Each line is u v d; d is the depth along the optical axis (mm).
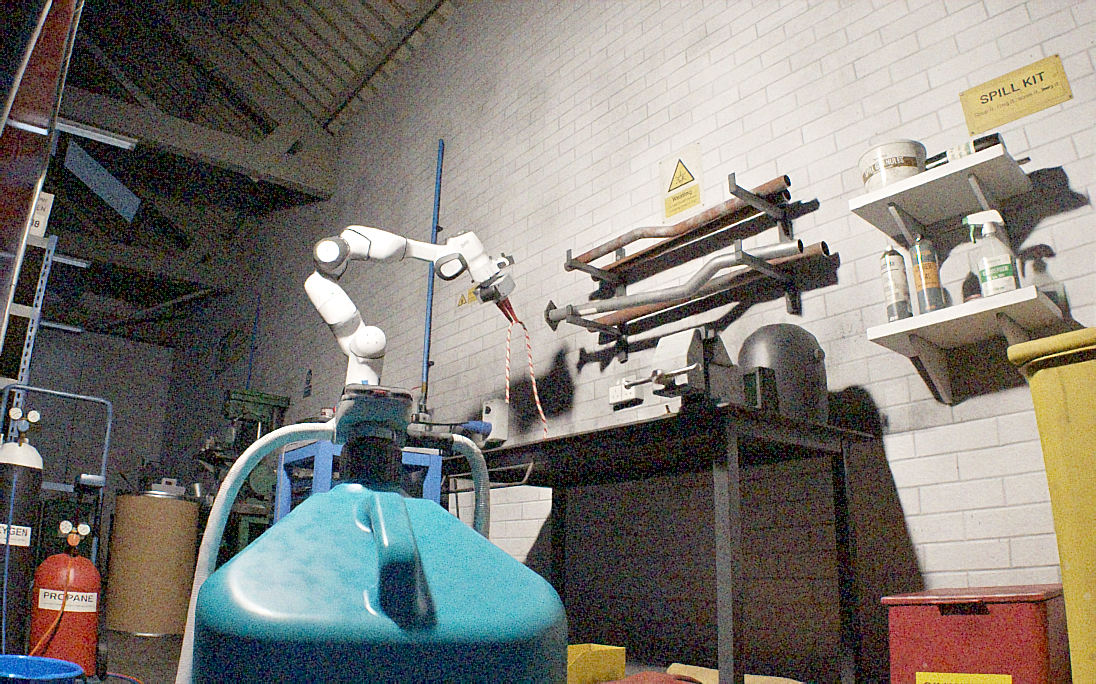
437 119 4462
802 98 2294
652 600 2393
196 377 8610
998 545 1576
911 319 1635
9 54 6557
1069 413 1031
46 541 7946
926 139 1918
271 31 5360
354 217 5243
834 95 2194
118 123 4690
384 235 2353
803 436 1735
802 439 1729
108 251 6986
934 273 1659
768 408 1734
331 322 2289
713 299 2448
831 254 2113
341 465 1055
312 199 6163
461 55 4395
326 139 5789
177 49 5957
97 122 4590
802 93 2297
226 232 7770
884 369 1912
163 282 9993
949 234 1824
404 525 803
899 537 1782
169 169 7521
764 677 1838
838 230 2107
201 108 6470
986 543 1600
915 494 1772
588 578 2651
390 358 4293
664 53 2884
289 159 5535
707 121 2623
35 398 8831
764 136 2396
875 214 1835
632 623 2439
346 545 848
